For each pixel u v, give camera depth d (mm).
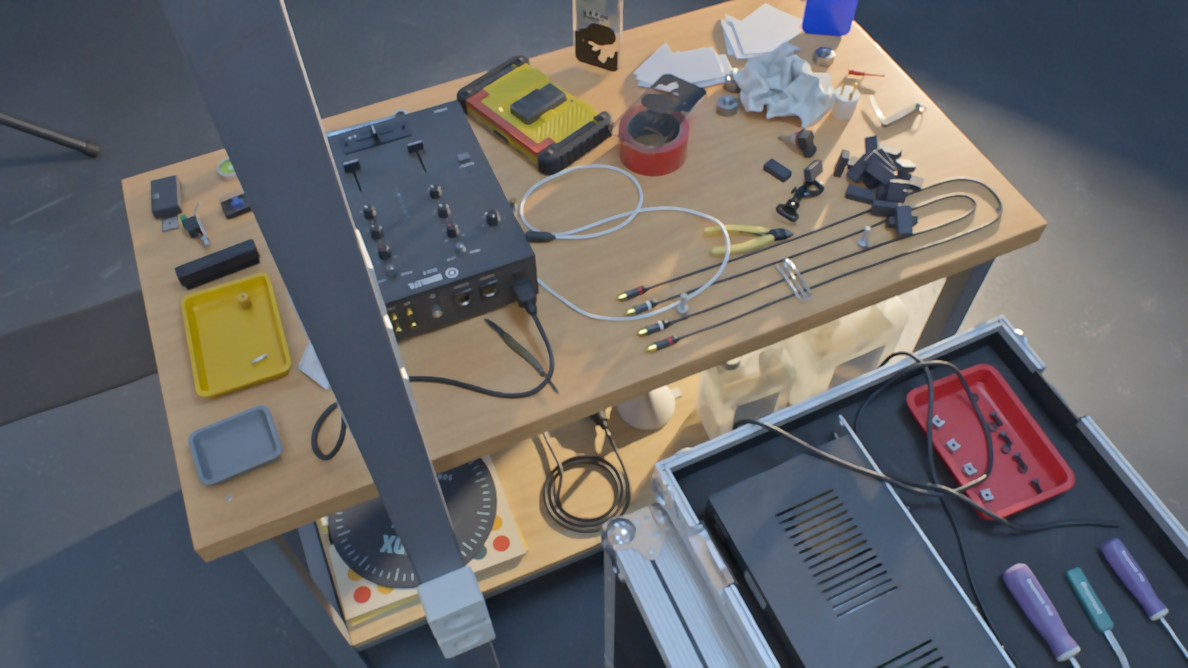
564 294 1260
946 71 2664
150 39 2802
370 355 773
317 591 1375
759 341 1232
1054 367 2083
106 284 2258
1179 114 2554
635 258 1294
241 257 1270
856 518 1080
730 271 1279
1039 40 2742
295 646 1750
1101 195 2381
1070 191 2391
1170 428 1989
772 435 1177
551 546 1626
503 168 1398
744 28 1572
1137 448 1963
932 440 1151
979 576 1083
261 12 506
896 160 1357
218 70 522
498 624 1770
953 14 2815
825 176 1379
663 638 1065
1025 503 1102
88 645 1754
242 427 1145
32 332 2175
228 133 556
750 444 1168
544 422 1162
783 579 1041
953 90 2617
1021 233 1312
